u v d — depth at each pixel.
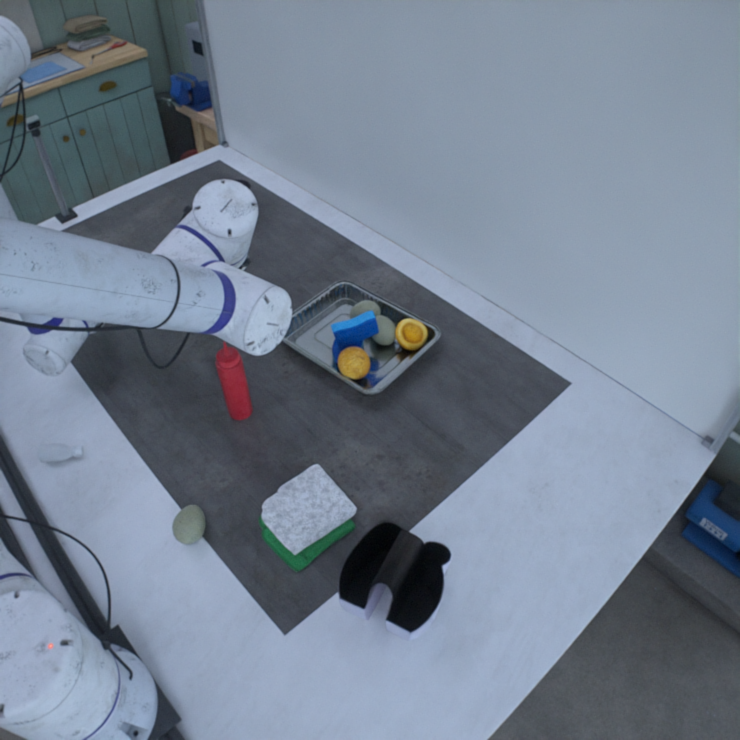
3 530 1.076
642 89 0.959
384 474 1.193
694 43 0.852
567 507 1.128
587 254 1.235
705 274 1.043
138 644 0.961
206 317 0.753
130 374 1.394
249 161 2.091
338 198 1.826
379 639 0.967
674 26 0.861
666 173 1.006
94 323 1.352
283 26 1.591
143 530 1.113
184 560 1.071
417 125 1.418
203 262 0.857
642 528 1.088
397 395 1.334
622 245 1.156
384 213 1.694
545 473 1.184
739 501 1.732
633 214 1.101
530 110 1.157
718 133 0.897
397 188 1.595
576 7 0.967
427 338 1.442
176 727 0.863
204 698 0.901
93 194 3.213
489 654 0.942
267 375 1.383
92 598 1.006
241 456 1.230
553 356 1.405
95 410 1.321
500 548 1.075
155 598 1.019
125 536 1.104
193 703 0.895
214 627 0.984
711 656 1.690
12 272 0.498
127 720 0.787
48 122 2.826
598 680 1.671
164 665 0.937
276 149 1.948
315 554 1.070
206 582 1.041
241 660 0.945
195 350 1.444
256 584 1.038
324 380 1.369
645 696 1.626
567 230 1.244
